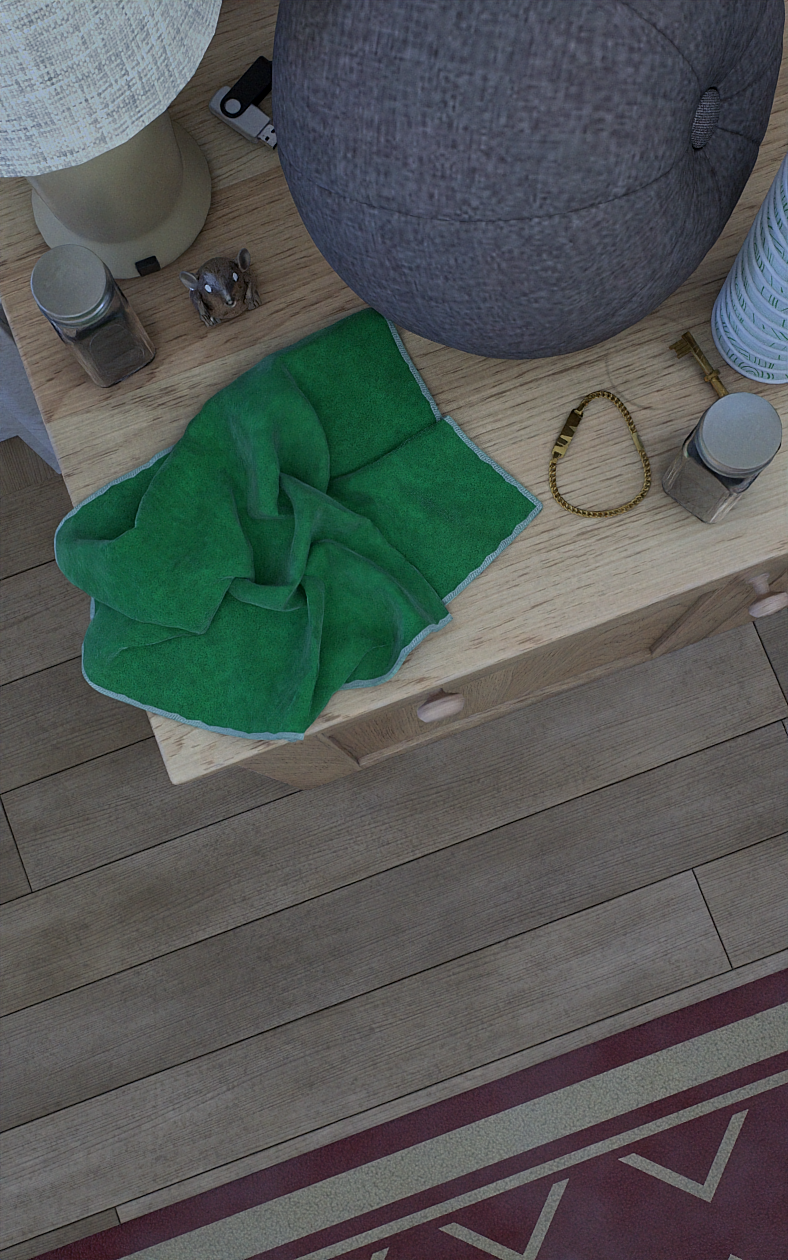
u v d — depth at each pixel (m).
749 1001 1.594
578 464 0.872
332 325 0.874
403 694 0.857
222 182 0.906
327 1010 1.616
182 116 0.913
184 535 0.849
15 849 1.654
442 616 0.849
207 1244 1.581
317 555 0.849
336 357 0.866
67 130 0.640
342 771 1.491
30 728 1.673
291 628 0.862
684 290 0.885
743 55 0.700
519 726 1.652
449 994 1.613
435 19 0.621
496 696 1.396
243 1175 1.595
